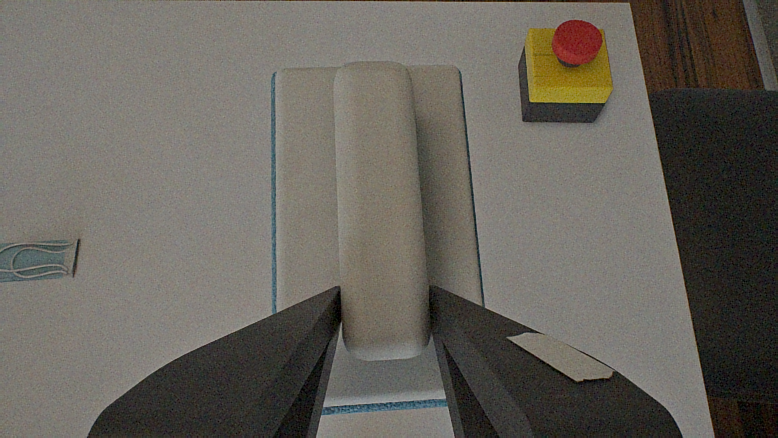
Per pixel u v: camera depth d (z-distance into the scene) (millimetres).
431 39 551
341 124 140
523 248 456
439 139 167
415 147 141
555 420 70
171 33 563
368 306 127
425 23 560
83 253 465
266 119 516
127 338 434
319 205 159
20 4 585
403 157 137
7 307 447
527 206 472
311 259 154
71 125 519
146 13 576
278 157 162
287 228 156
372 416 405
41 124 521
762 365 604
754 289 621
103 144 509
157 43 558
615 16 558
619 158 489
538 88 459
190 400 74
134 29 567
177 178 492
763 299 616
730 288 626
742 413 1090
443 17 563
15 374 424
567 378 82
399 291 128
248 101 525
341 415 406
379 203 133
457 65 537
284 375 89
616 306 434
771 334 606
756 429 1077
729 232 651
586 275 445
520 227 464
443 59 540
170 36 562
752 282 624
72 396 416
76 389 418
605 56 470
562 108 484
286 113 165
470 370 100
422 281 131
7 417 411
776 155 687
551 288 442
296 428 109
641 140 496
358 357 128
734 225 654
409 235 132
